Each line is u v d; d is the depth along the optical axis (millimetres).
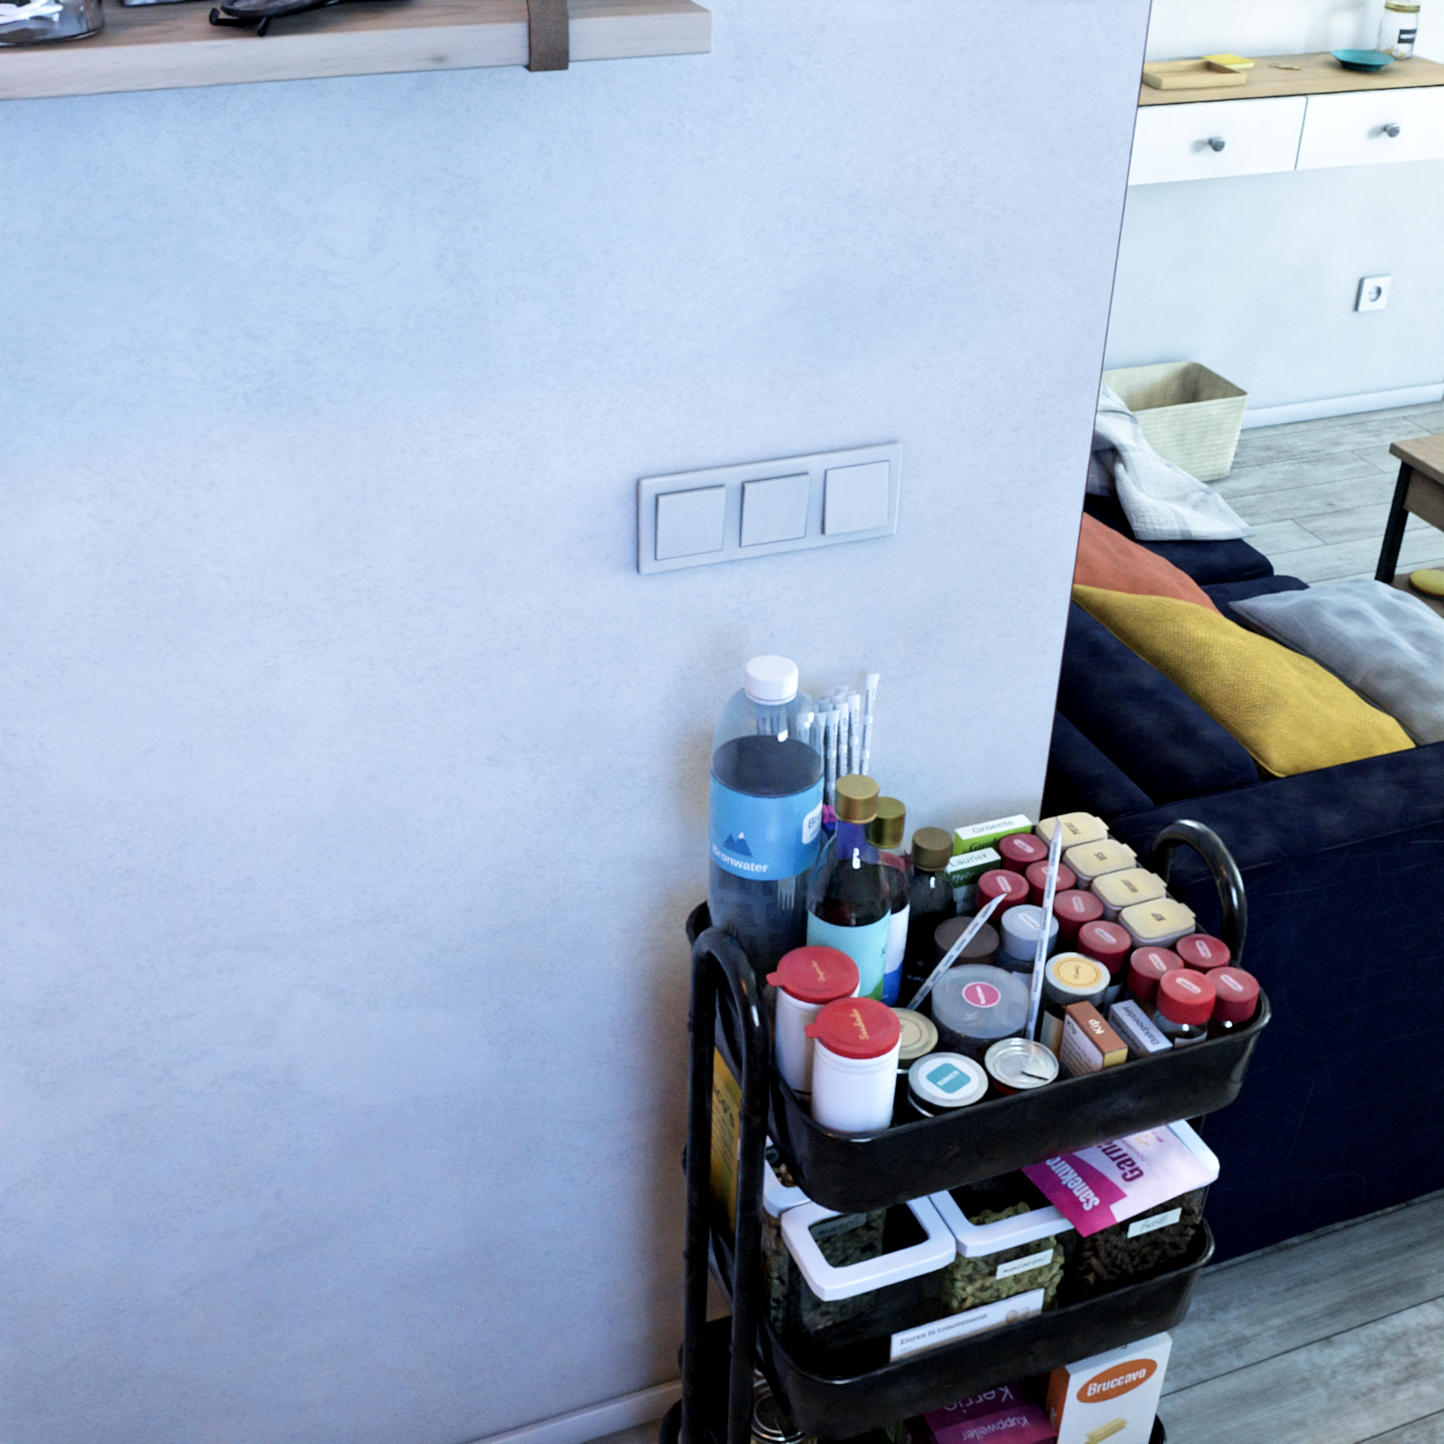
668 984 1694
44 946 1427
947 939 1510
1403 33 3865
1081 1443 1678
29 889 1397
